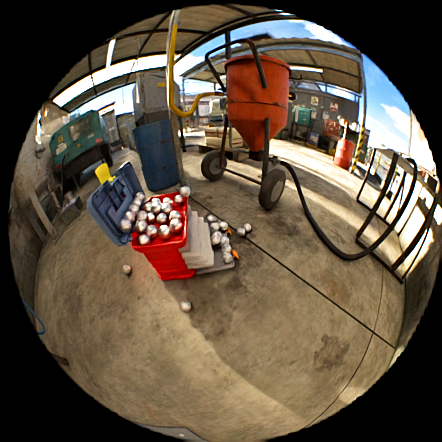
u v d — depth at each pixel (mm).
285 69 349
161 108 1304
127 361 209
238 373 238
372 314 251
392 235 569
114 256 553
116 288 429
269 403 122
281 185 741
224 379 221
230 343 321
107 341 240
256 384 198
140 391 118
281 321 364
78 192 1388
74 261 478
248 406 124
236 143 1494
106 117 3936
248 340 326
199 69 2407
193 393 169
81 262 487
